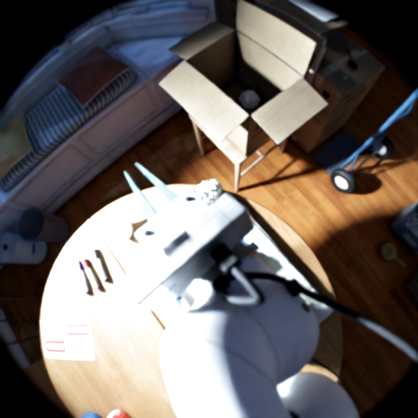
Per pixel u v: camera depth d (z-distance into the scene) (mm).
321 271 660
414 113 1520
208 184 687
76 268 727
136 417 620
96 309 696
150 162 1617
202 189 682
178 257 131
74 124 1177
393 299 1298
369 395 1194
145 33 1271
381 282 1326
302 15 767
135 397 634
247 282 115
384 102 1557
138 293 127
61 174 1402
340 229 1413
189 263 129
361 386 1215
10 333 1446
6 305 1514
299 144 1519
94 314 693
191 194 206
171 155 1613
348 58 966
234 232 138
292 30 668
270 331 122
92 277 701
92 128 1286
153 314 680
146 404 627
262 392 96
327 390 143
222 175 1550
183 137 1632
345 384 1230
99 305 697
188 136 1630
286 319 135
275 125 770
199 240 132
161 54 1270
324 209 1446
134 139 1607
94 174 1610
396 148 1480
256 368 102
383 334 109
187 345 109
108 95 1186
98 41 1250
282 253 658
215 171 1560
